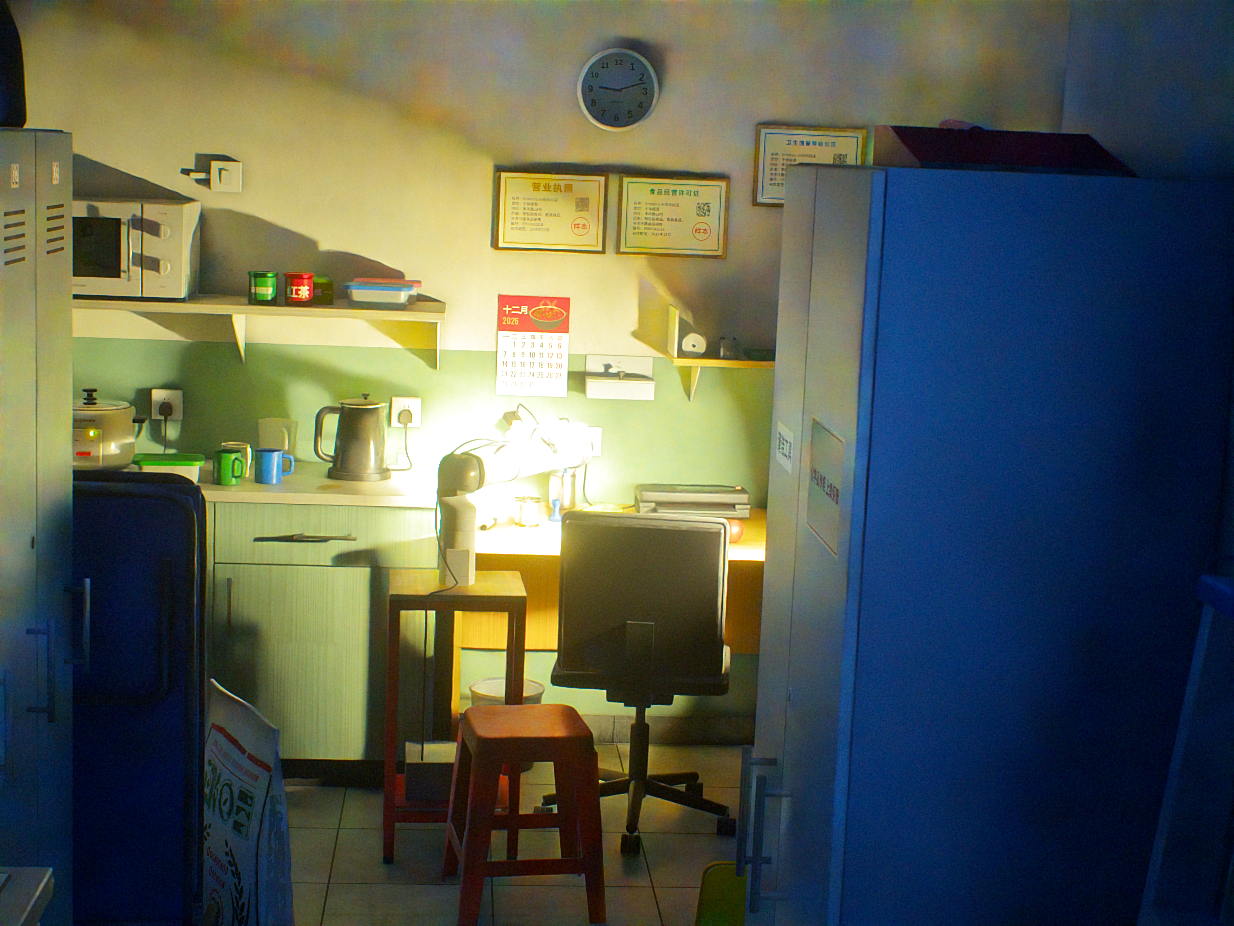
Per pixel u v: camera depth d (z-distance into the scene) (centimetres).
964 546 208.4
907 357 204.7
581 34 583.8
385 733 527.9
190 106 578.3
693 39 586.6
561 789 500.8
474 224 590.0
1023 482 207.8
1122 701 212.4
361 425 565.8
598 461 604.2
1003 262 204.0
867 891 213.5
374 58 580.2
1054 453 207.5
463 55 582.1
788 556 244.6
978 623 209.8
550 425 564.3
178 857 379.2
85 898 379.0
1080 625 210.7
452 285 592.3
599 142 589.1
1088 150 232.9
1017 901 215.1
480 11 580.5
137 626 371.6
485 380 597.6
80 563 368.9
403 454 599.1
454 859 499.1
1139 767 213.8
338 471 568.5
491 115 585.4
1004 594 209.5
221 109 579.1
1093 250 204.5
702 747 617.5
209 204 583.1
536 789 570.2
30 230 311.3
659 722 618.0
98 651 371.7
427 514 549.7
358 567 550.6
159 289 550.2
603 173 589.1
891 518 207.3
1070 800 213.7
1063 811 213.9
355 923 467.1
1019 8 592.7
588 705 615.9
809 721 227.1
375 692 556.5
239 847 406.5
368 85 581.3
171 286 550.4
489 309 594.3
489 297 593.8
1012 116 597.6
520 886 495.0
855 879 213.2
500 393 597.9
